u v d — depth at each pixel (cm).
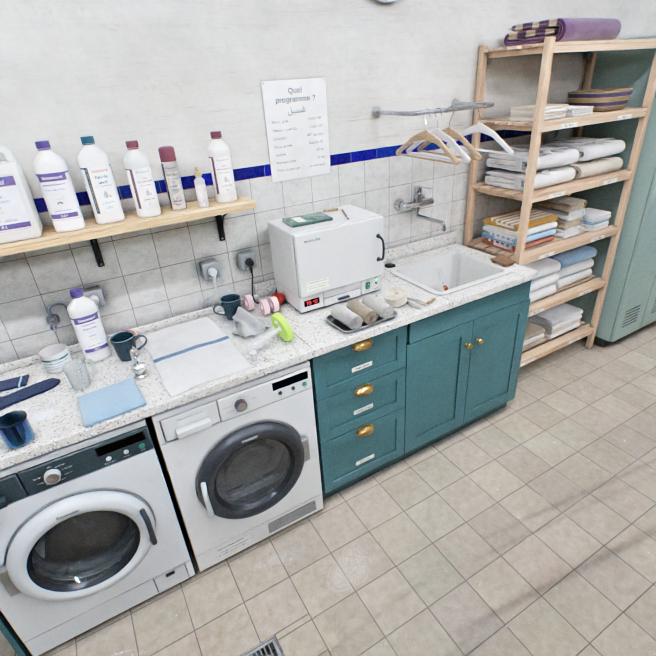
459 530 203.8
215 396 161.5
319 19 187.0
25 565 145.1
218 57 173.9
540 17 243.6
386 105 217.5
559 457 238.3
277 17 178.9
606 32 219.8
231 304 195.6
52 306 174.3
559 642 161.9
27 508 142.5
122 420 145.9
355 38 197.6
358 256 201.6
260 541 204.9
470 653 160.5
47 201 152.6
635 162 266.6
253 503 188.1
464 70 232.3
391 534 204.2
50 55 148.9
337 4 188.3
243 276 214.3
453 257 258.1
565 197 275.7
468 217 269.8
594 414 265.7
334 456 208.8
